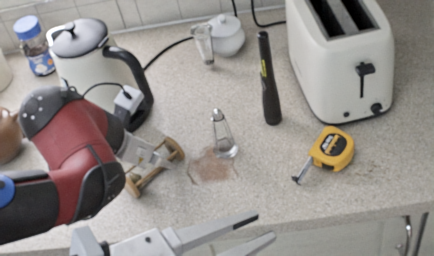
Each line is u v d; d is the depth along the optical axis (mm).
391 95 1069
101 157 714
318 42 980
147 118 1191
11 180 605
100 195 691
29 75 1355
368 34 974
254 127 1127
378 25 985
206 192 1041
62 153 714
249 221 603
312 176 1027
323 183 1013
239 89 1204
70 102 758
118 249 542
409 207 961
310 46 998
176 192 1052
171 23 1393
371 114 1076
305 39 1016
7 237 598
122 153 908
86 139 723
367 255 1178
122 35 1397
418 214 1057
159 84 1255
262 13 1365
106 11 1357
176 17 1383
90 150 709
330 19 1067
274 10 1366
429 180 978
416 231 1106
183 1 1348
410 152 1025
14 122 1138
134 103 908
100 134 752
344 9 1029
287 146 1082
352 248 1143
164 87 1246
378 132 1069
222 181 1052
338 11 1027
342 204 977
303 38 1027
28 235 625
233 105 1176
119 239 1002
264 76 1026
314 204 987
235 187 1038
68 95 761
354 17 1097
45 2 1323
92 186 677
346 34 982
